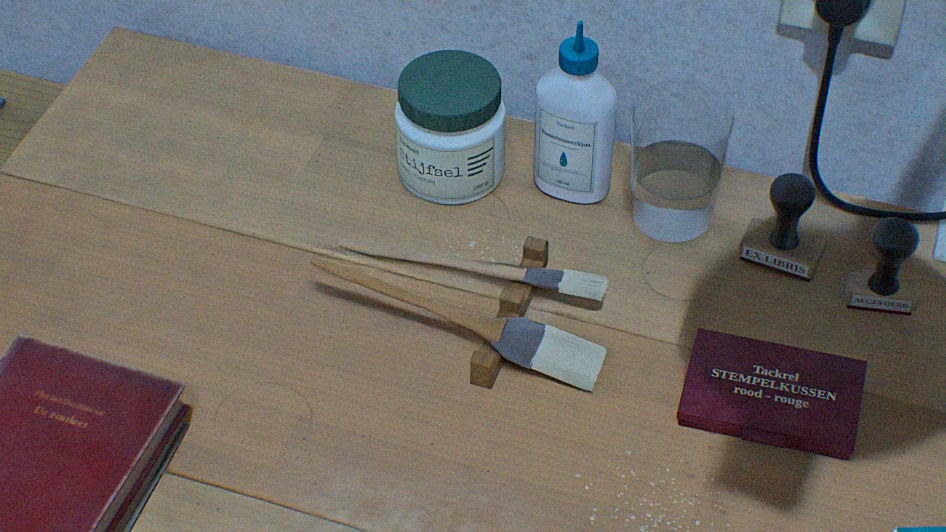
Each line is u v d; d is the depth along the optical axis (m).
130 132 1.295
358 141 1.287
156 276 1.190
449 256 1.184
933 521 1.044
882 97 1.201
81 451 1.026
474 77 1.205
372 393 1.116
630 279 1.186
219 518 1.047
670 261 1.198
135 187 1.253
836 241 1.211
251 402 1.111
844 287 1.180
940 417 1.100
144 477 1.039
